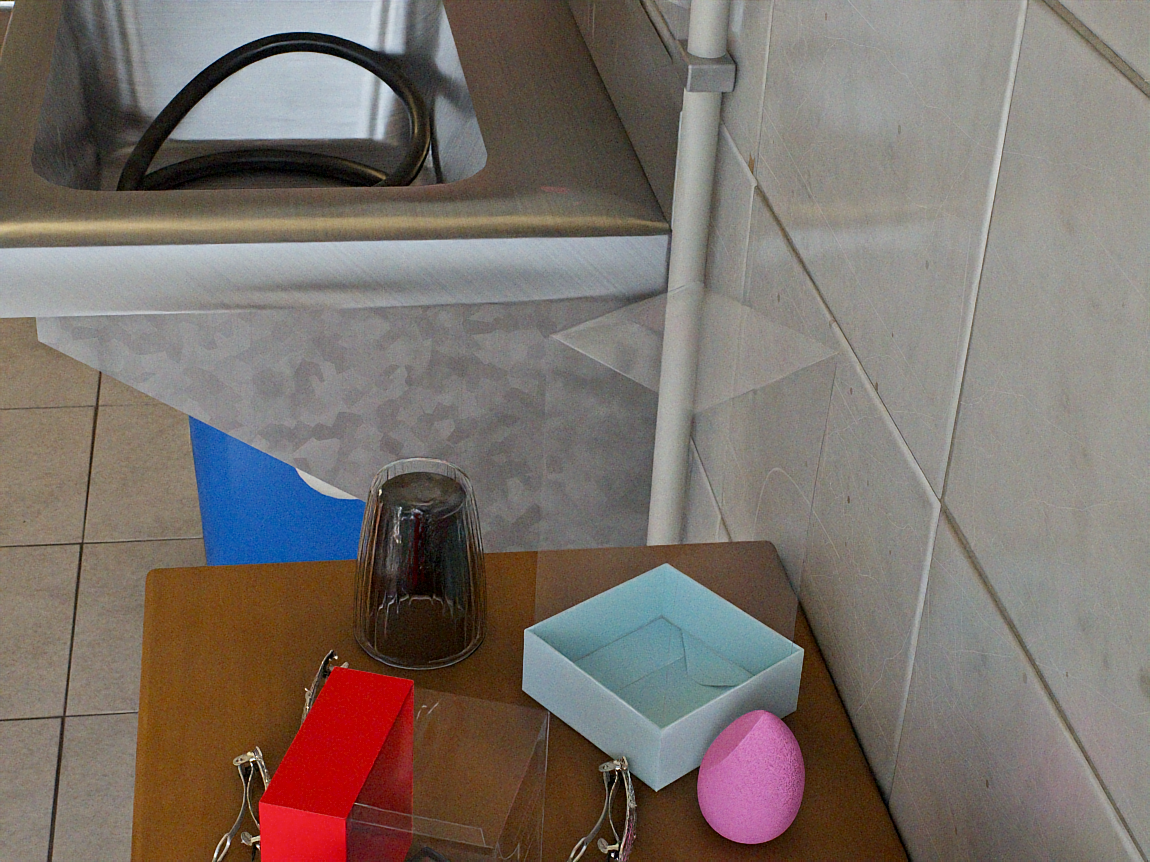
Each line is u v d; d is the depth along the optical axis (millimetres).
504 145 1244
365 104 1562
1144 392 571
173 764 813
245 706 848
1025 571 666
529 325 1195
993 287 686
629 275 1156
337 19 1533
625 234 1143
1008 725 686
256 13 1521
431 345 1191
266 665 873
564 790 812
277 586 925
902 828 806
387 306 1142
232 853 770
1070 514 627
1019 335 664
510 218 1150
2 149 1197
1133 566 583
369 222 1135
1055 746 645
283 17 1525
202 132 1551
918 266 761
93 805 1956
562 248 1140
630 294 1163
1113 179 587
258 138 1559
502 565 950
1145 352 570
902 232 779
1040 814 660
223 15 1517
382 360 1191
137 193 1152
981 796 714
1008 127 667
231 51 1518
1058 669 641
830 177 873
